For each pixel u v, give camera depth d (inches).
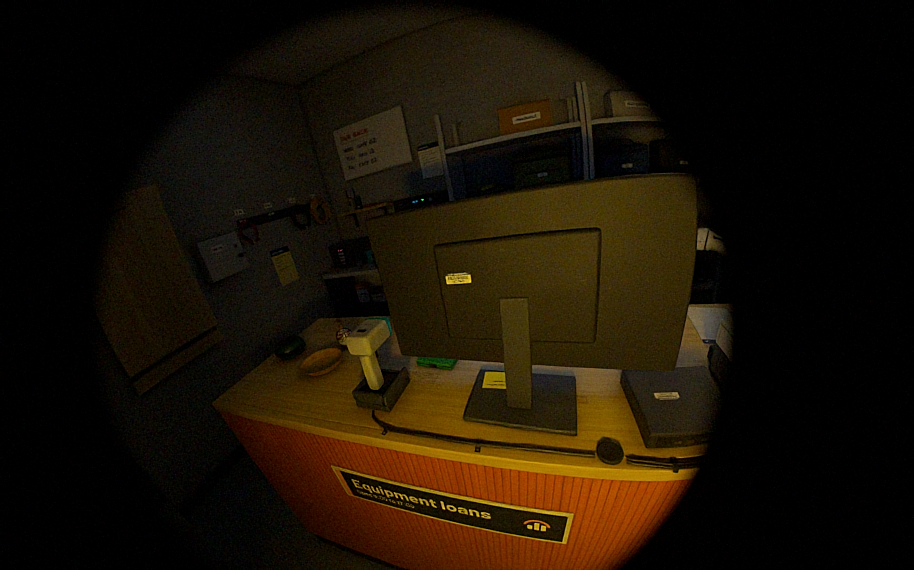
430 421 23.91
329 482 32.29
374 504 30.85
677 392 17.86
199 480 62.73
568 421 19.98
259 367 40.28
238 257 72.48
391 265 21.77
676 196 12.22
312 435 27.90
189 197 62.88
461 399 25.46
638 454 16.49
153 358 53.33
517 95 74.15
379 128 91.95
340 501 34.14
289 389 33.26
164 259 55.85
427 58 76.84
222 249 68.22
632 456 16.53
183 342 59.47
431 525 28.60
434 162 91.86
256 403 32.01
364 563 44.54
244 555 48.07
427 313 22.50
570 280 16.26
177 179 59.68
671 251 13.53
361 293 111.33
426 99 83.07
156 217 53.80
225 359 72.10
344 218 114.07
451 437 21.91
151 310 53.34
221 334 69.46
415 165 94.49
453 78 77.53
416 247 20.13
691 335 24.84
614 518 18.61
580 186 14.18
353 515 35.06
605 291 16.13
